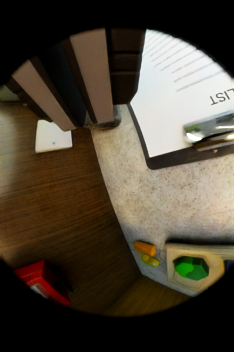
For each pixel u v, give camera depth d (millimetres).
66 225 129
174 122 77
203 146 53
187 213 85
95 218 172
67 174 160
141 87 88
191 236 78
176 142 82
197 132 55
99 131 191
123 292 117
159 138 96
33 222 89
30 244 69
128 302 81
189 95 51
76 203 157
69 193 153
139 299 86
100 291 92
